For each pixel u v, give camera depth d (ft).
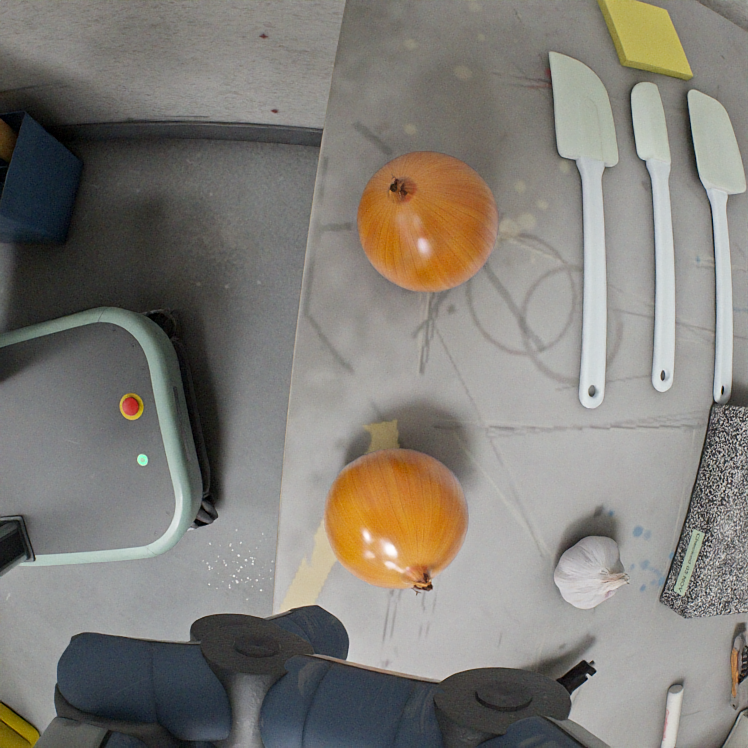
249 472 3.886
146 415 2.967
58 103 2.988
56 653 3.740
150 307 3.791
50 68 2.460
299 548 1.046
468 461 1.074
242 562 3.893
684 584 1.044
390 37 1.040
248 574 3.899
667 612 1.139
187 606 3.857
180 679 0.187
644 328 1.107
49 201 3.257
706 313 1.126
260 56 2.573
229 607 3.889
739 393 1.143
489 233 0.854
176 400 3.100
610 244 1.095
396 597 1.067
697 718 1.177
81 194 3.706
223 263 3.836
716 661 1.171
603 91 1.066
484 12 1.059
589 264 1.063
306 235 3.888
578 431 1.096
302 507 1.045
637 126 1.068
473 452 1.074
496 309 1.072
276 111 3.326
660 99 1.067
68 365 2.911
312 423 1.043
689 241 1.118
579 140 1.054
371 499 0.831
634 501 1.115
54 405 2.906
